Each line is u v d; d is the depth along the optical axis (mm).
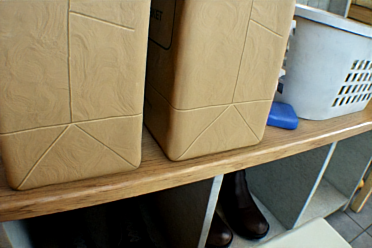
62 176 337
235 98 414
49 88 279
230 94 405
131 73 315
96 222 768
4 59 239
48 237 688
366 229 930
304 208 764
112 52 294
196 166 418
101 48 286
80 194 338
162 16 378
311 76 547
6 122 269
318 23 478
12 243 356
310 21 489
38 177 321
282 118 551
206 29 332
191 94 370
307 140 534
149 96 463
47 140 306
